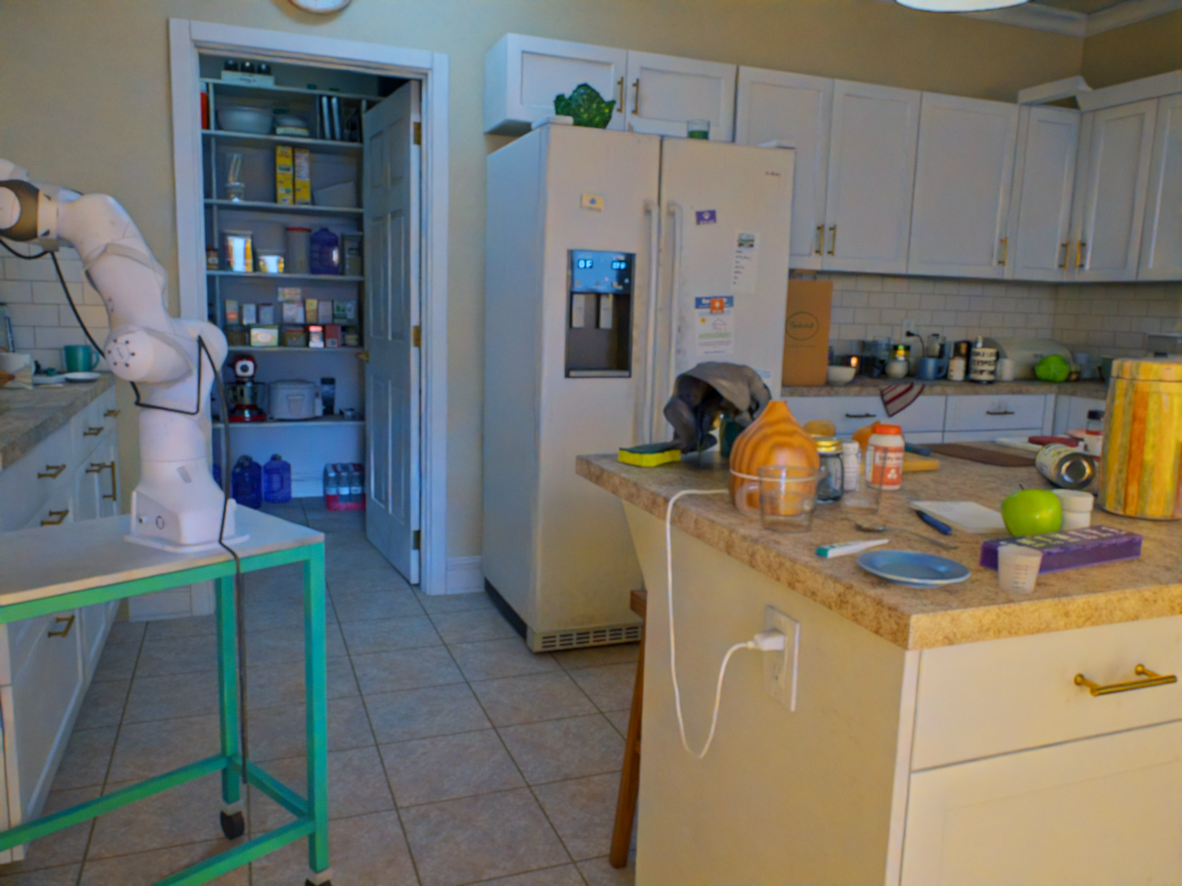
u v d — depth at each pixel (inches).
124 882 73.37
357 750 95.82
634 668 119.61
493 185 134.02
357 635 128.22
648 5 144.51
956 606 36.12
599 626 125.16
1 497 65.21
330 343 198.39
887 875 38.30
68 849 77.45
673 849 57.54
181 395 64.05
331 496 201.23
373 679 113.68
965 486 61.33
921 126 151.21
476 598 145.62
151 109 122.12
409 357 145.50
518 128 133.21
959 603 36.50
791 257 146.22
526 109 127.26
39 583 53.23
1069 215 165.72
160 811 83.51
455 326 141.45
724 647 50.70
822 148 145.14
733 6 149.69
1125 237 156.10
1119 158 156.74
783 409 51.52
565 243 113.42
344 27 129.08
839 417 139.90
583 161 112.61
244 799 85.91
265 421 197.75
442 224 137.68
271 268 192.10
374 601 142.70
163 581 57.91
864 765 39.45
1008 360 159.31
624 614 124.68
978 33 167.80
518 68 125.98
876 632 36.94
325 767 69.09
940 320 174.59
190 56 122.79
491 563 141.11
